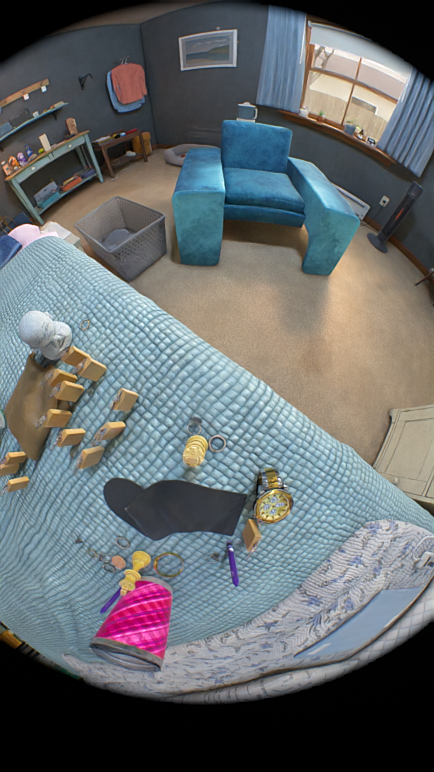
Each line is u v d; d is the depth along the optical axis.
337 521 0.205
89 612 0.115
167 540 0.210
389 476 0.559
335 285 1.115
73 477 0.240
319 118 0.732
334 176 1.246
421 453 0.457
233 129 0.761
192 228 0.922
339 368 0.943
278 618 0.111
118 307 0.330
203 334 1.016
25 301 0.351
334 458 0.247
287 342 0.995
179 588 0.173
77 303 0.338
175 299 1.085
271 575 0.176
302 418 0.285
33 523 0.197
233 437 0.262
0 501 0.200
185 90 0.974
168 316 0.348
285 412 0.279
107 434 0.225
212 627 0.124
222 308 1.061
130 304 0.333
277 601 0.148
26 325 0.216
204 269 1.149
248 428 0.265
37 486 0.226
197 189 0.726
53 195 1.336
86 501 0.227
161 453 0.257
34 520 0.200
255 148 0.869
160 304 1.077
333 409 0.877
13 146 0.615
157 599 0.128
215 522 0.219
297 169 0.877
